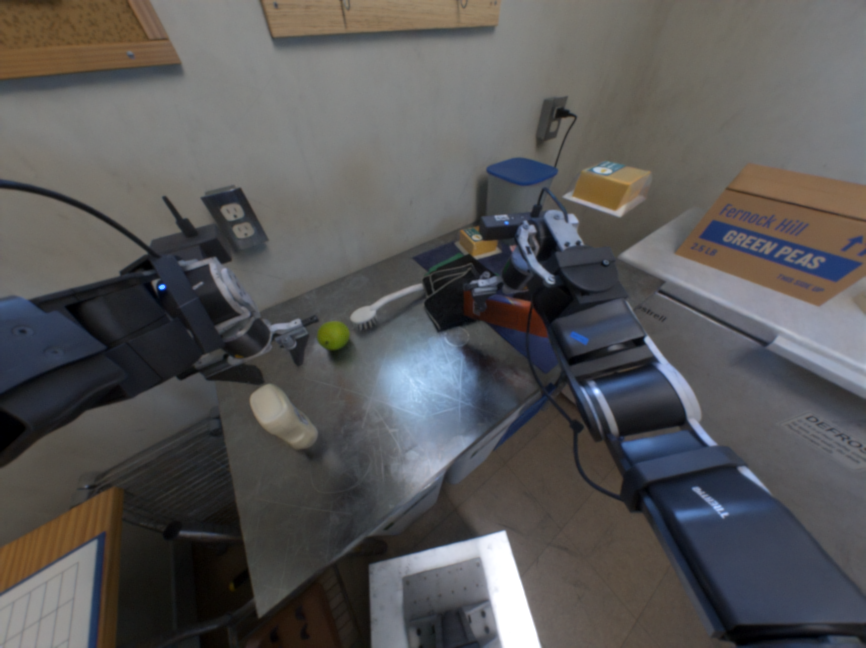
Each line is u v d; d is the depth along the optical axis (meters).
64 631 0.275
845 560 0.726
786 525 0.139
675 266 0.794
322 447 0.462
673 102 1.031
